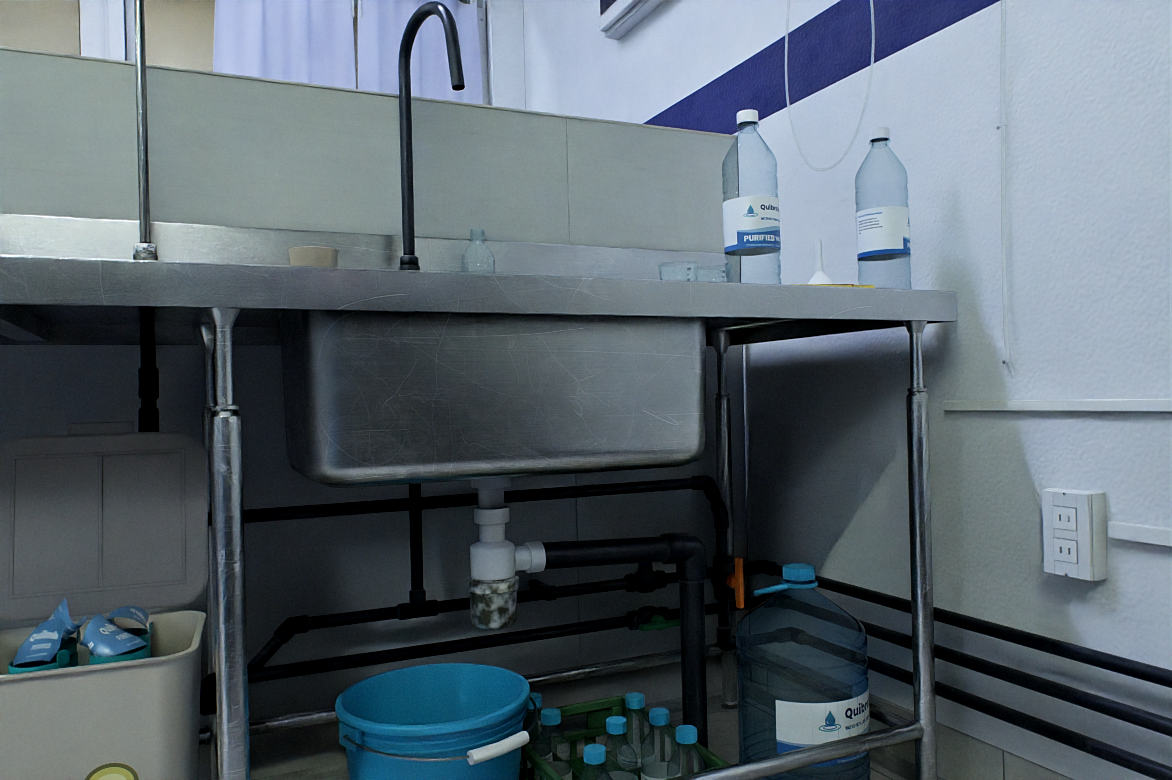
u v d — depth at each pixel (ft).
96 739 3.104
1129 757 3.656
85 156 4.620
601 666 5.595
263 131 4.991
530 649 5.639
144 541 3.888
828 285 4.245
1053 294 4.064
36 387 4.518
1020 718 4.130
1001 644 4.374
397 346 3.538
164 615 3.840
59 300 2.755
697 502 6.173
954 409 4.559
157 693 3.169
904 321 4.417
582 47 8.743
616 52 8.064
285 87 5.044
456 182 5.463
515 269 5.522
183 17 14.622
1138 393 3.712
